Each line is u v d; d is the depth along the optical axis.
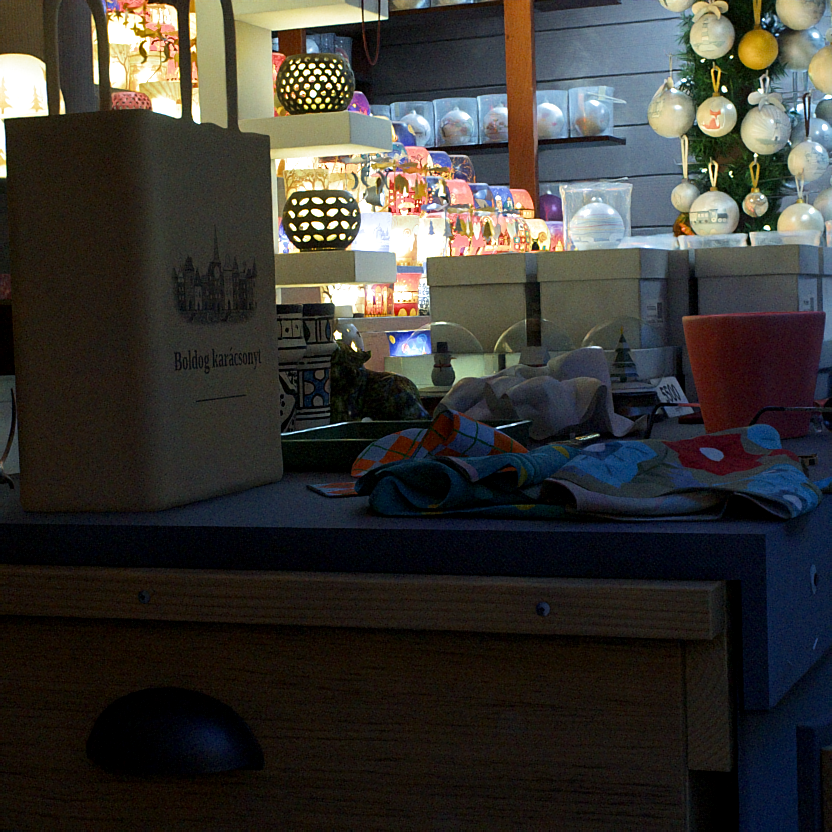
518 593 0.844
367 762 0.905
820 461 1.192
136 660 0.951
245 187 1.134
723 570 0.832
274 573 0.907
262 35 2.138
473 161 5.046
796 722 0.976
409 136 3.667
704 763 0.842
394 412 1.601
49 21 1.079
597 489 0.929
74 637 0.965
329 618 0.882
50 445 1.029
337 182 2.862
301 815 0.921
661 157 4.847
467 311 1.948
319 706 0.913
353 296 2.287
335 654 0.908
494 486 0.957
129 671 0.953
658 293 1.942
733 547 0.830
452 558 0.882
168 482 1.023
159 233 1.019
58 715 0.972
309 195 2.051
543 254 1.910
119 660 0.955
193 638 0.938
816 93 4.685
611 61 4.882
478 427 1.145
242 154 1.130
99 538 0.956
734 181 3.678
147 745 0.922
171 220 1.035
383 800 0.903
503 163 5.014
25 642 0.977
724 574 0.832
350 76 2.057
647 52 4.843
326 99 2.063
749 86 3.717
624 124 4.879
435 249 2.893
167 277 1.029
